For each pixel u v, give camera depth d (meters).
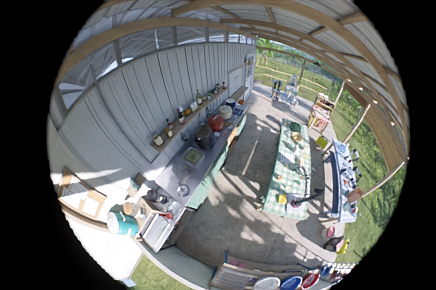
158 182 1.371
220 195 2.109
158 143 1.088
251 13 0.843
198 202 1.688
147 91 0.883
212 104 2.314
